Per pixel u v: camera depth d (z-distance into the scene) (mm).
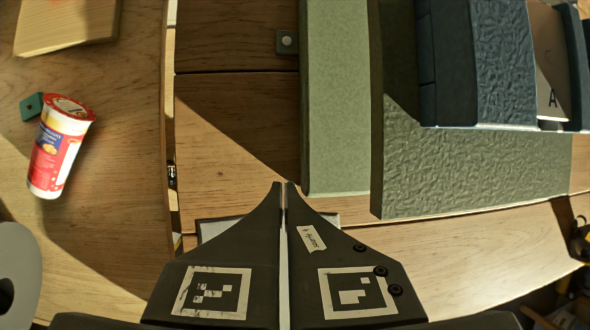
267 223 103
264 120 286
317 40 256
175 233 1163
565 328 1217
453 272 336
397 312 63
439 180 137
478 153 140
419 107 132
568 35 104
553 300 1597
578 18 101
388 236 316
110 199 317
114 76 304
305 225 103
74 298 318
